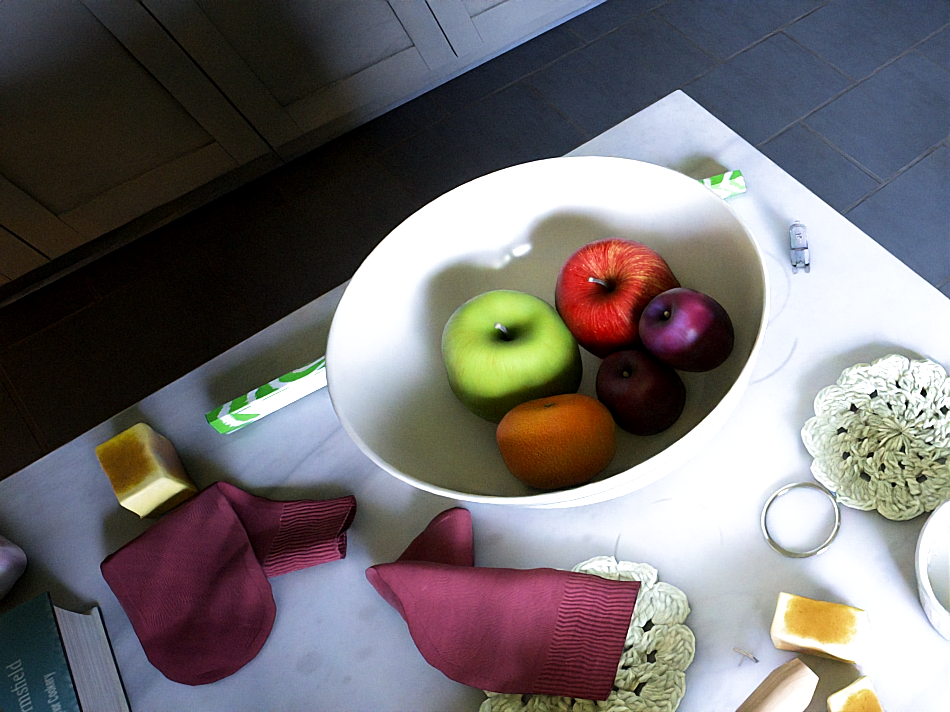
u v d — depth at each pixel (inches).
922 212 71.69
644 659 17.41
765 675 17.45
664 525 19.06
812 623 17.03
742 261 19.30
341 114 71.08
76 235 62.76
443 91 77.70
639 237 21.05
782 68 80.58
